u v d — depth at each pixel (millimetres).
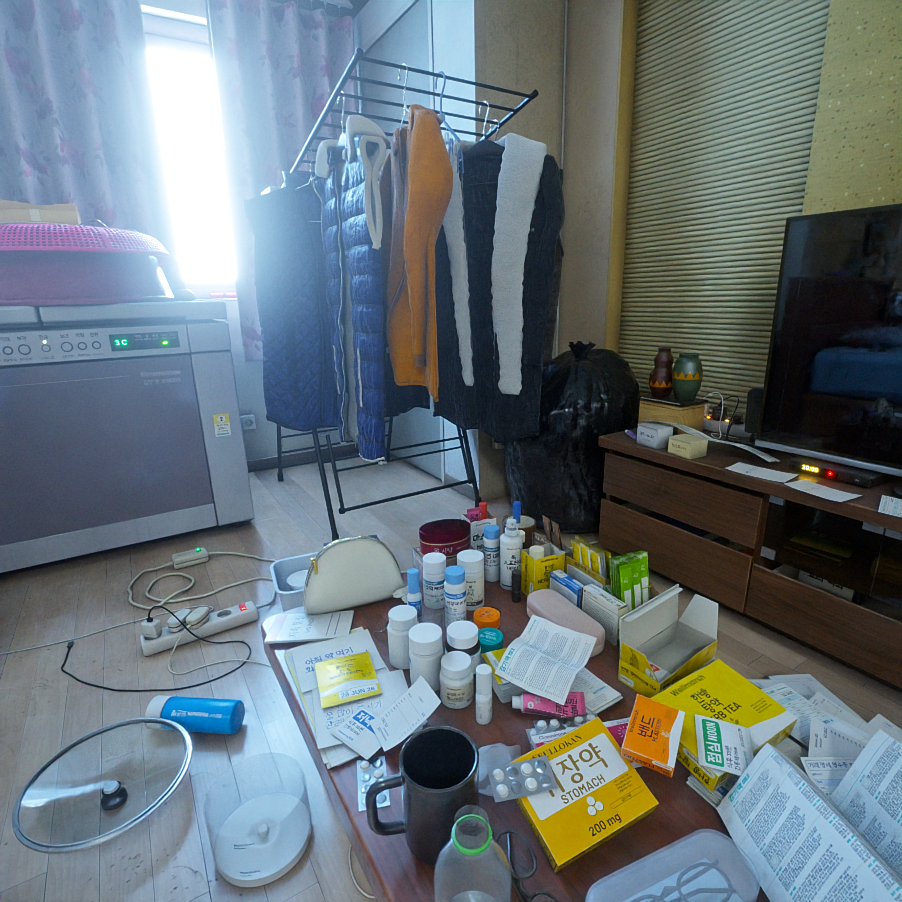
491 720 707
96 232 1674
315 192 1764
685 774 618
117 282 1749
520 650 760
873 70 1294
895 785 495
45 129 2061
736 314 1740
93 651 1378
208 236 2615
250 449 2826
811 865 432
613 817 538
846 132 1366
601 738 605
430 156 1198
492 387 1812
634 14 1838
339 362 1622
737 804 540
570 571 986
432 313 1332
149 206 2262
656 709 619
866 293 1182
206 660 1337
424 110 1208
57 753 975
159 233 2334
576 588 915
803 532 1388
